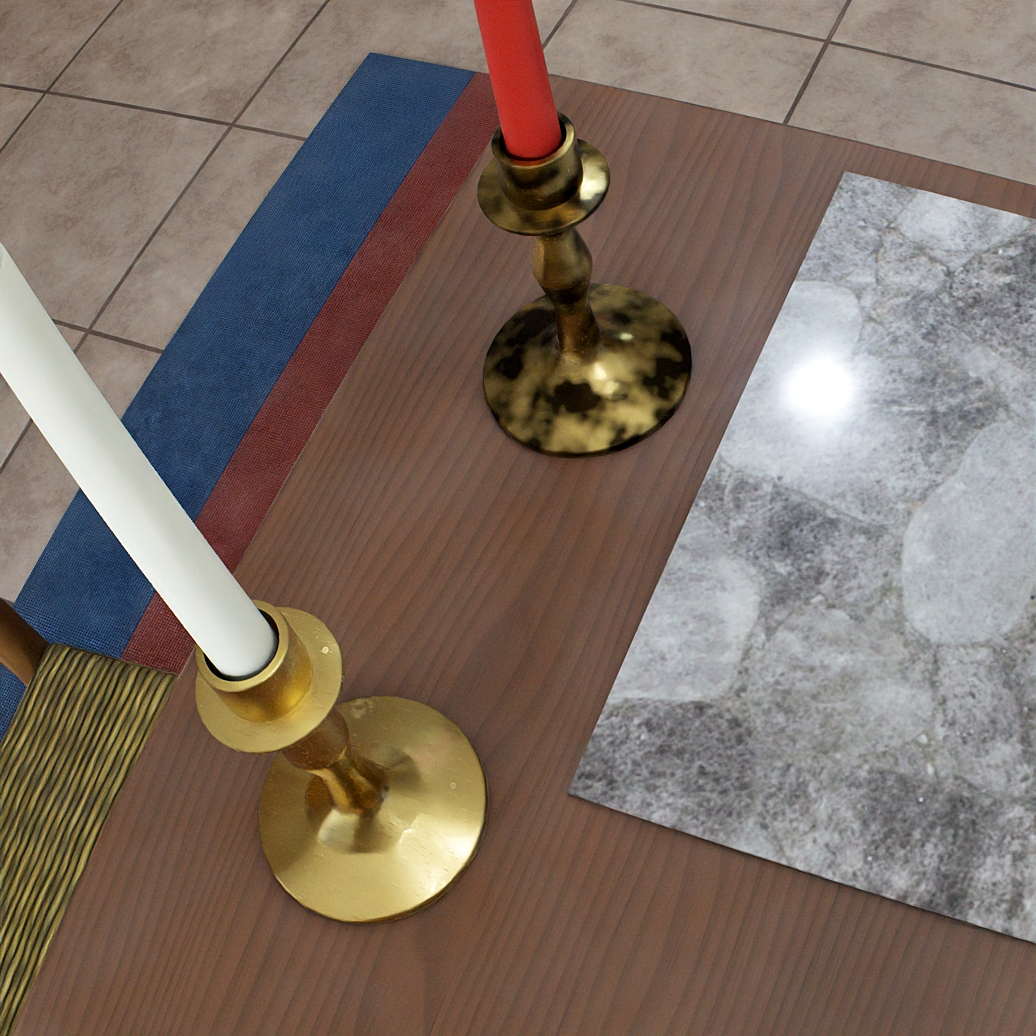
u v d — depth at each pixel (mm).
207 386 1588
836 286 702
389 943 558
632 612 625
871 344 687
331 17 1877
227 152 1762
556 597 628
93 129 1789
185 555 390
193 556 394
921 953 561
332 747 509
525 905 567
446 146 1753
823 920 567
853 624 621
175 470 1537
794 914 568
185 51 1854
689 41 1846
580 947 560
